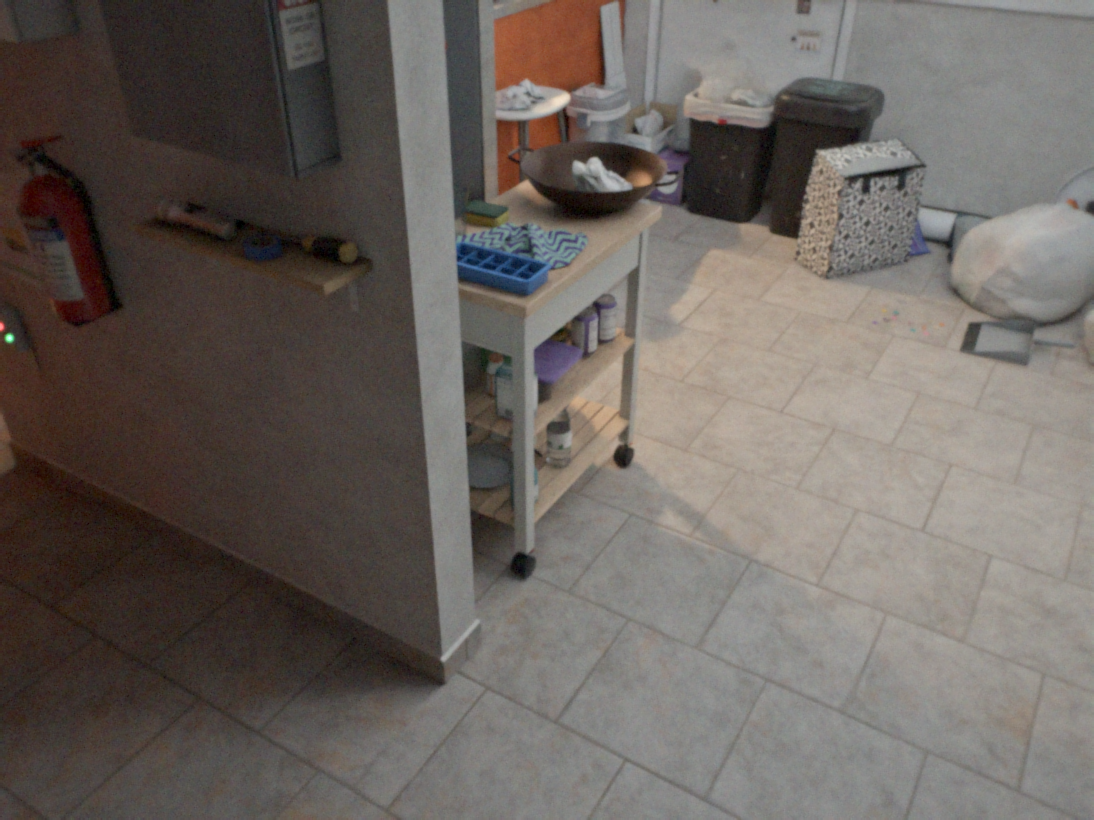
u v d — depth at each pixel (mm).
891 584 2315
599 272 2170
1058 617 2230
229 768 1880
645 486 2628
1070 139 3672
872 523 2504
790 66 4090
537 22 3777
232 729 1956
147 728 1959
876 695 2036
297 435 1902
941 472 2689
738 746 1927
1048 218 3335
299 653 2124
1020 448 2787
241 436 2016
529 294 1901
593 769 1880
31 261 2122
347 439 1818
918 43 3788
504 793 1835
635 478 2657
